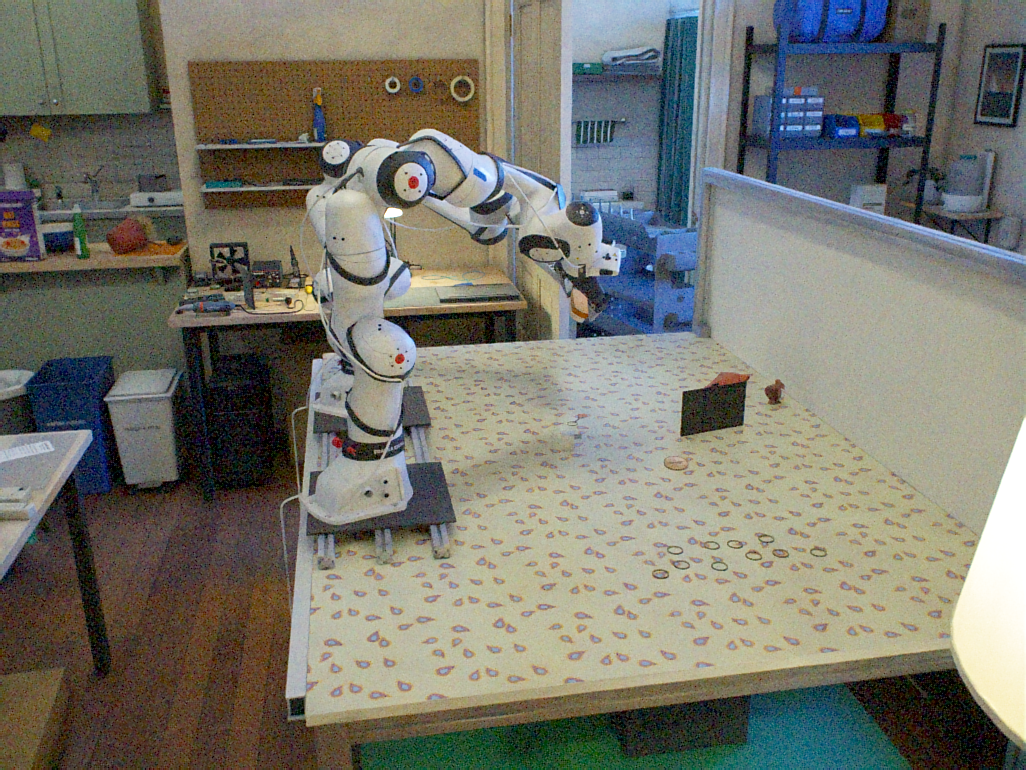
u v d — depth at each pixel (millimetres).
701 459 2224
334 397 2426
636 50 5901
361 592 1681
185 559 3386
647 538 1861
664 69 6103
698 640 1534
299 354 4012
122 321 4155
